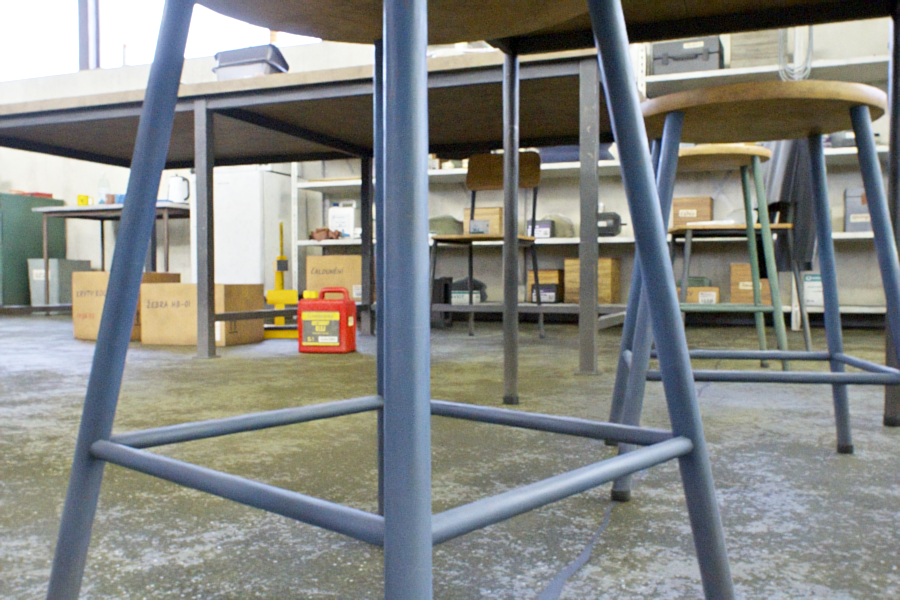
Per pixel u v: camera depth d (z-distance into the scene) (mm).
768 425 1503
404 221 391
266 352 3007
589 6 580
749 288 4543
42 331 4230
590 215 2286
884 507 965
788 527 888
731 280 4585
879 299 4589
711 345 3292
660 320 582
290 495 430
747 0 1502
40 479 1106
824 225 1209
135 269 573
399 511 368
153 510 957
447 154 3804
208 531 877
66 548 573
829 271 1220
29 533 871
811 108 1013
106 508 966
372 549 818
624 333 1289
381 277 763
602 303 4758
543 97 2777
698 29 1596
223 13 647
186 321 3324
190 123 3233
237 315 2938
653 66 4592
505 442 1351
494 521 416
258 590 711
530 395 1893
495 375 2284
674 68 4545
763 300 4515
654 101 1049
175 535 864
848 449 1259
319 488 1056
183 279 6336
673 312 581
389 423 378
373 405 777
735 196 4850
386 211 397
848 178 4628
